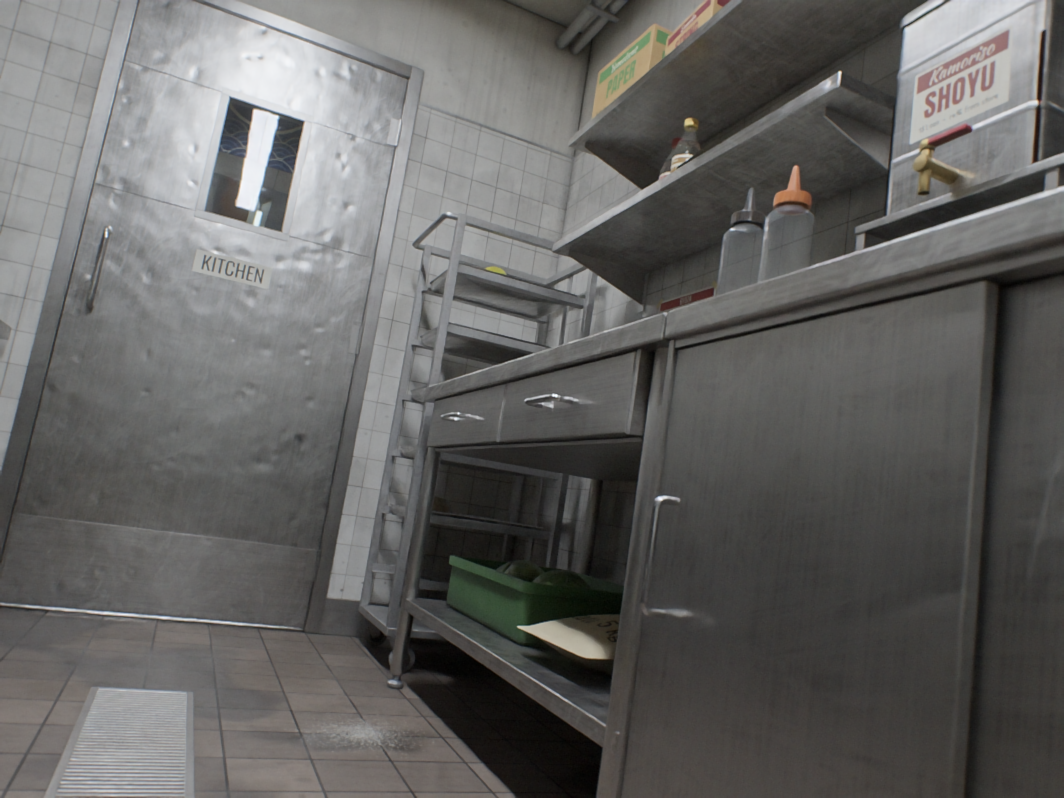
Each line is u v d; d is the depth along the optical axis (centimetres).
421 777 140.2
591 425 123.1
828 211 168.9
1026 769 56.4
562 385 136.1
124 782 118.3
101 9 245.7
